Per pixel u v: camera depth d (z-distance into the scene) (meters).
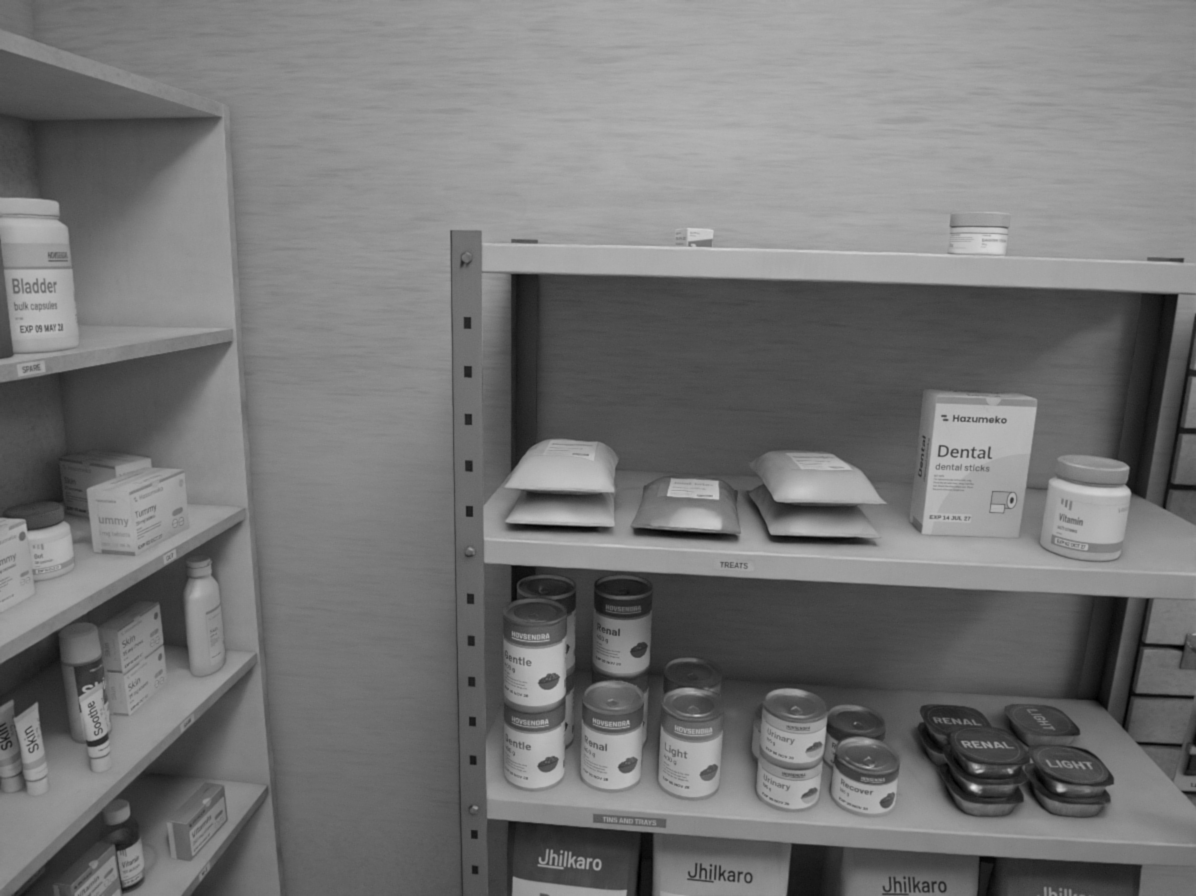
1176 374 1.138
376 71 1.157
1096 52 1.062
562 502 0.944
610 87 1.132
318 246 1.218
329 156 1.189
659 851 1.041
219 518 1.219
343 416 1.271
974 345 1.157
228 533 1.290
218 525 1.202
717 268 0.828
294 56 1.163
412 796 1.404
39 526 0.958
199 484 1.278
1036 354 1.151
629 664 1.054
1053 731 1.098
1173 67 1.056
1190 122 1.068
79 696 1.047
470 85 1.149
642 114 1.135
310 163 1.194
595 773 0.999
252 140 1.194
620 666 1.054
